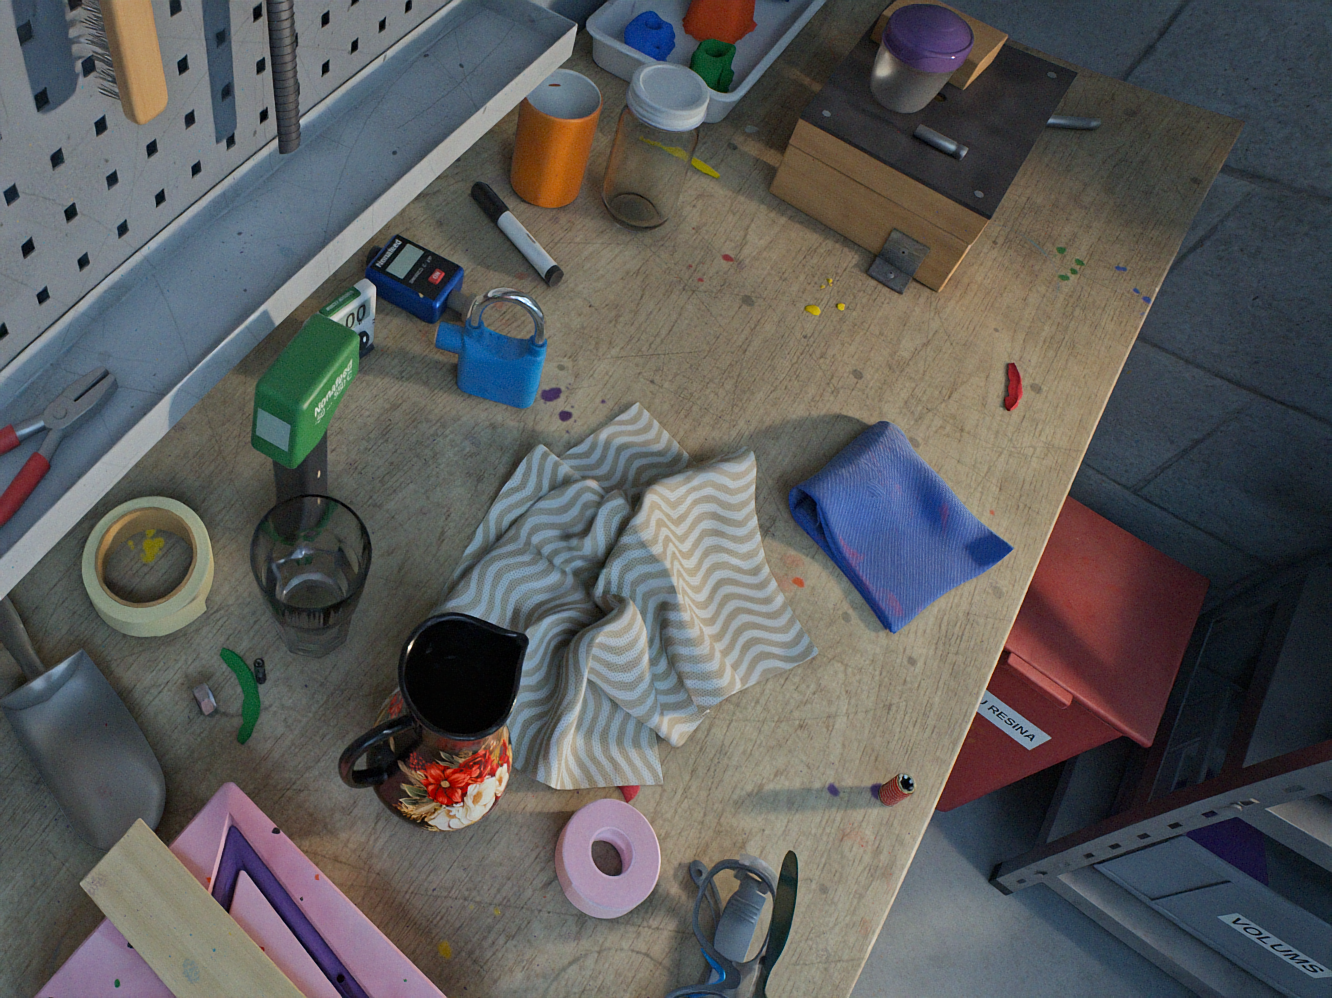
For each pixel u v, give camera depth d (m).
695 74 0.759
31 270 0.567
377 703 0.658
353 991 0.495
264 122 0.667
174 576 0.707
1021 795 1.524
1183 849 1.207
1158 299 1.140
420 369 0.787
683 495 0.686
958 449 0.742
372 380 0.783
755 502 0.723
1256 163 1.007
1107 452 1.301
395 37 0.735
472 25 0.788
